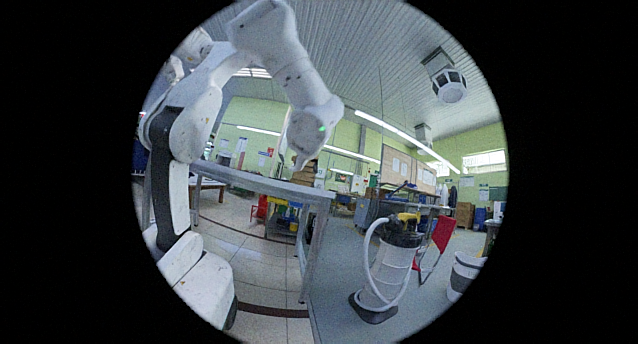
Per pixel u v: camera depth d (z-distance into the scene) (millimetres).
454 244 1464
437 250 1353
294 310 458
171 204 211
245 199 3300
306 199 617
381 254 594
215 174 522
